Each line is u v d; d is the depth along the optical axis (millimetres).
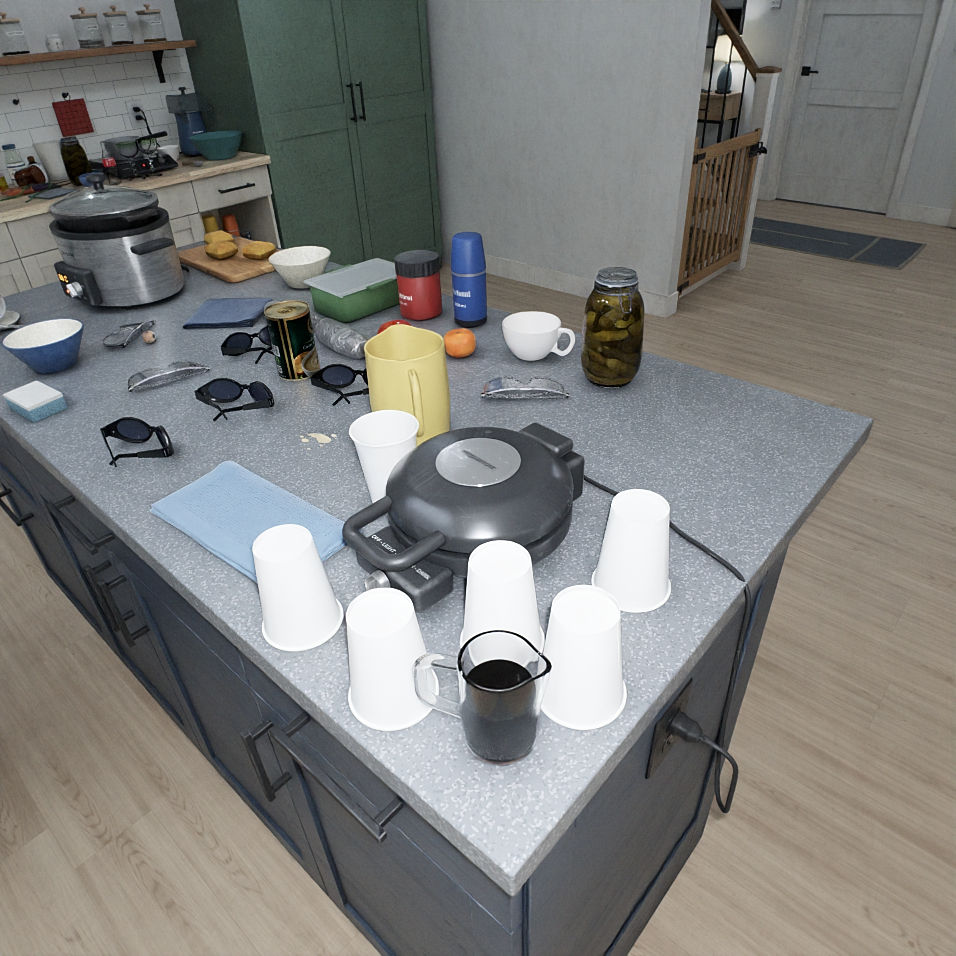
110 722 1743
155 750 1671
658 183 3452
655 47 3156
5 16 2875
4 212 2633
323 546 849
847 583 2039
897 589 2008
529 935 688
